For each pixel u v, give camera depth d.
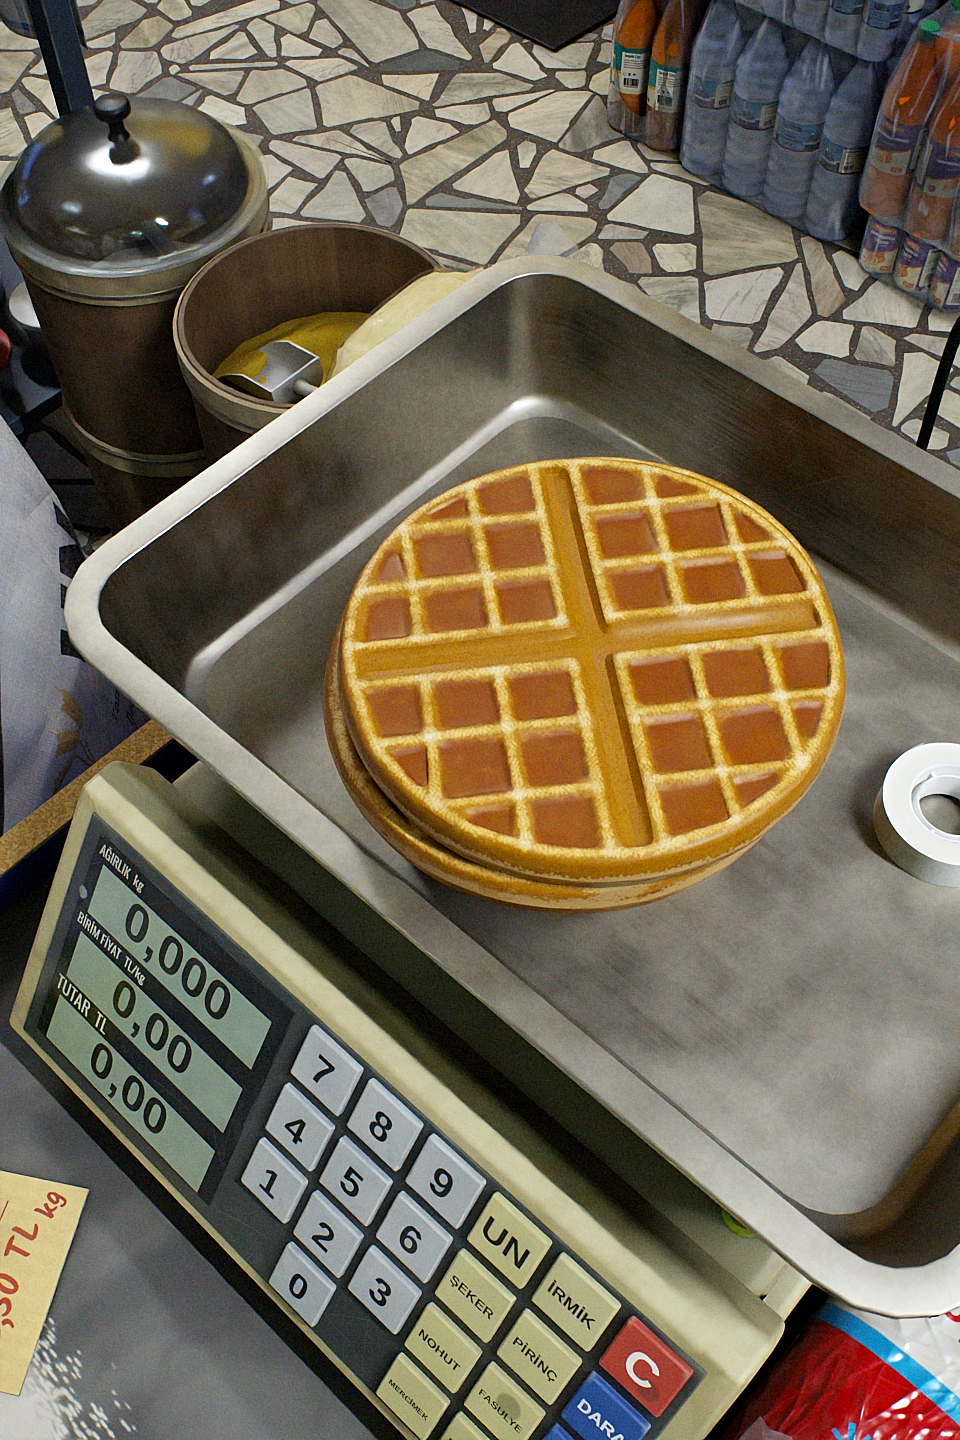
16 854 0.698
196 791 0.608
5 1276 0.612
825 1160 0.485
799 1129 0.491
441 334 0.637
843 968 0.525
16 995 0.689
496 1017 0.549
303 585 0.632
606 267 2.260
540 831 0.435
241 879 0.558
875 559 0.617
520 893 0.448
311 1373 0.592
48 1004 0.625
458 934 0.465
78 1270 0.616
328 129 2.482
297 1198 0.553
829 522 0.624
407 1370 0.535
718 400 0.632
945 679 0.600
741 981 0.523
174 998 0.574
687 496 0.511
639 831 0.437
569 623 0.479
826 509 0.621
